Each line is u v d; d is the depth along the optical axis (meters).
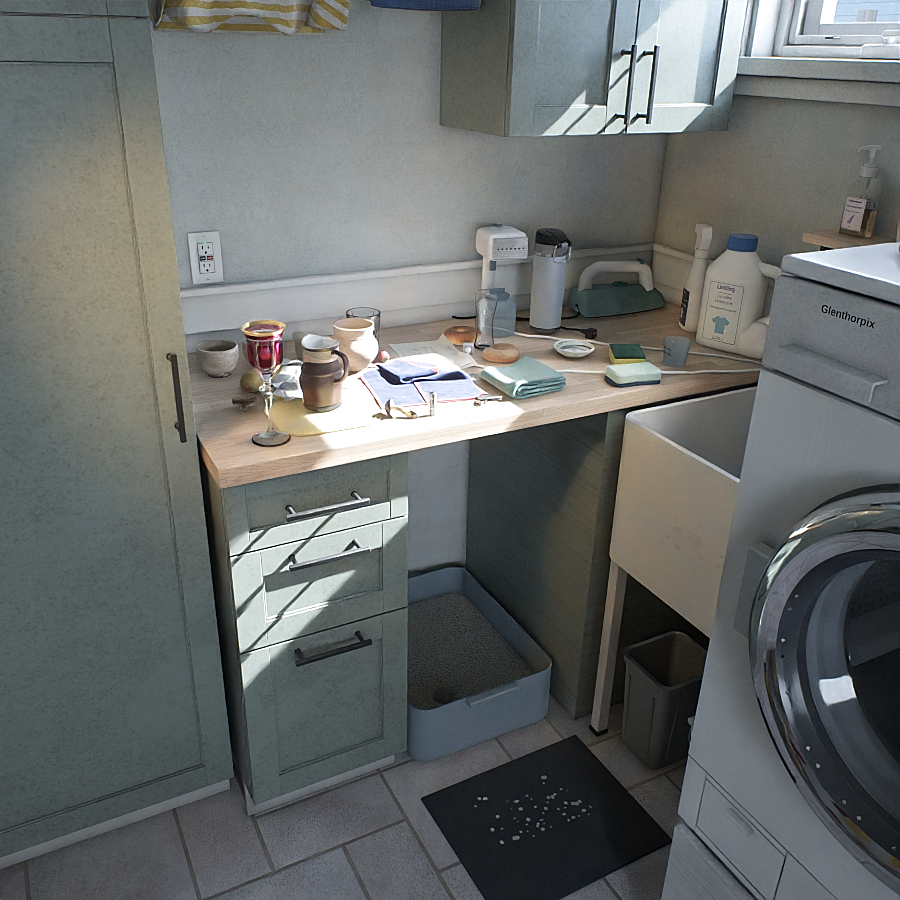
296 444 1.551
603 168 2.328
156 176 1.337
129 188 1.329
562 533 2.102
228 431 1.596
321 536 1.628
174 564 1.621
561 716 2.227
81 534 1.513
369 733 1.900
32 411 1.394
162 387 1.470
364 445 1.570
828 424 1.060
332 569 1.679
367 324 1.902
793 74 1.936
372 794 1.981
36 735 1.626
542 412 1.737
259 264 1.992
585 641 2.112
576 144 2.260
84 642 1.597
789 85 1.984
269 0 1.589
